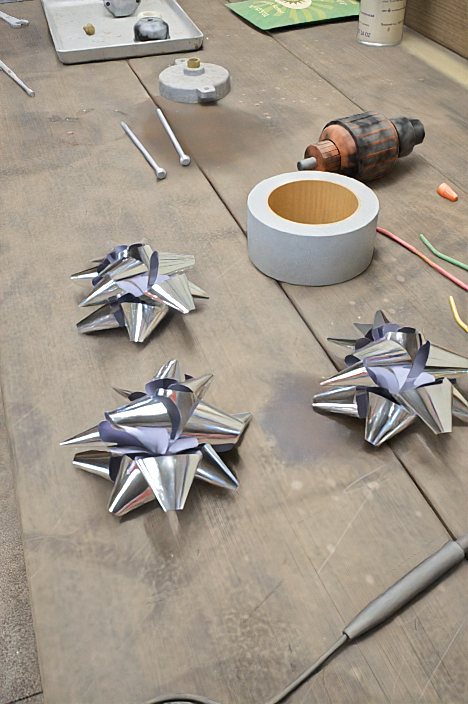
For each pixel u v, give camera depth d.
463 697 0.330
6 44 1.056
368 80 0.927
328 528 0.402
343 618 0.361
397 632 0.355
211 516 0.409
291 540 0.396
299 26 1.105
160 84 0.888
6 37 1.081
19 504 0.418
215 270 0.599
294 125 0.821
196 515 0.410
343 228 0.555
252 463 0.439
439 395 0.425
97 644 0.352
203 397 0.438
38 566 0.385
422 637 0.352
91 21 1.124
